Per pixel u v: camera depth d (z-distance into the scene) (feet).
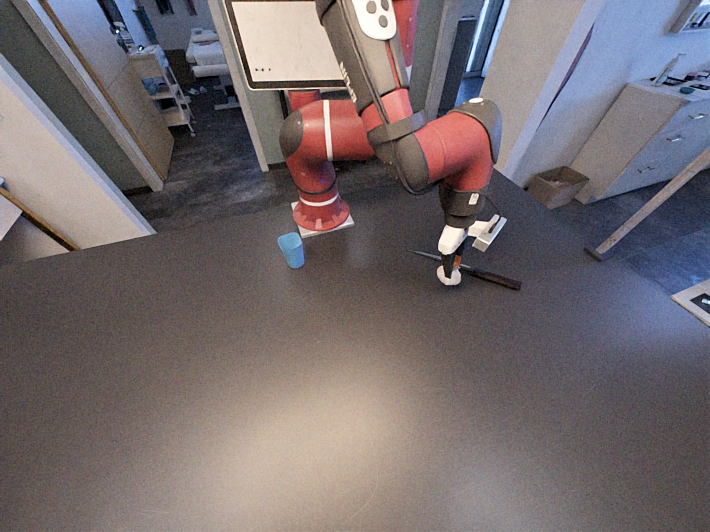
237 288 2.396
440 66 8.126
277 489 1.485
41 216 3.901
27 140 3.231
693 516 1.414
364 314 2.220
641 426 1.687
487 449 1.607
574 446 1.617
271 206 7.627
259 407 1.758
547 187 7.047
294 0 1.589
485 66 15.297
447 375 1.894
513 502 1.450
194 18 13.959
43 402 1.778
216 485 1.497
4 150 3.225
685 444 1.624
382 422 1.701
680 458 1.578
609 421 1.705
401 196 3.332
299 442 1.630
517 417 1.720
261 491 1.480
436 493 1.474
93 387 1.840
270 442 1.630
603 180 7.069
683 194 8.024
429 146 1.108
